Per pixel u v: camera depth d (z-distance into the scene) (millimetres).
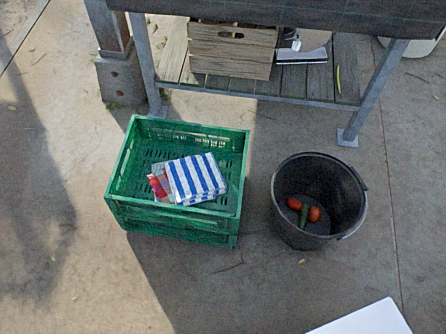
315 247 1215
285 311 1154
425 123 1545
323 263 1234
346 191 1195
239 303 1172
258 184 1407
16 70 1791
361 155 1467
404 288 1178
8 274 1240
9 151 1524
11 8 2072
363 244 1266
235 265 1240
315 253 1254
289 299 1174
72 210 1369
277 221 1193
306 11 958
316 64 1421
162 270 1236
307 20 982
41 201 1393
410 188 1379
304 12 962
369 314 754
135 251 1276
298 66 1418
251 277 1216
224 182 1237
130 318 1154
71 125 1593
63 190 1417
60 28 1959
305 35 1333
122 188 1215
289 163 1202
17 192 1417
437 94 1633
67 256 1272
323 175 1253
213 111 1614
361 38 1851
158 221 1167
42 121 1610
